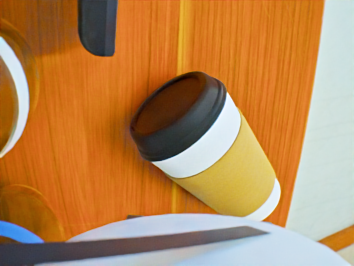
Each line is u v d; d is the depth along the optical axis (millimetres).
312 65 262
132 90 251
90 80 244
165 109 221
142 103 242
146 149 212
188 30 240
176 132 198
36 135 254
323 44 1164
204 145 203
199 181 219
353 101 1267
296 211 1430
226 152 211
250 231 58
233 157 214
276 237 58
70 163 266
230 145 213
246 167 223
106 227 65
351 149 1351
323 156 1343
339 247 1437
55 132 255
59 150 261
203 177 216
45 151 260
